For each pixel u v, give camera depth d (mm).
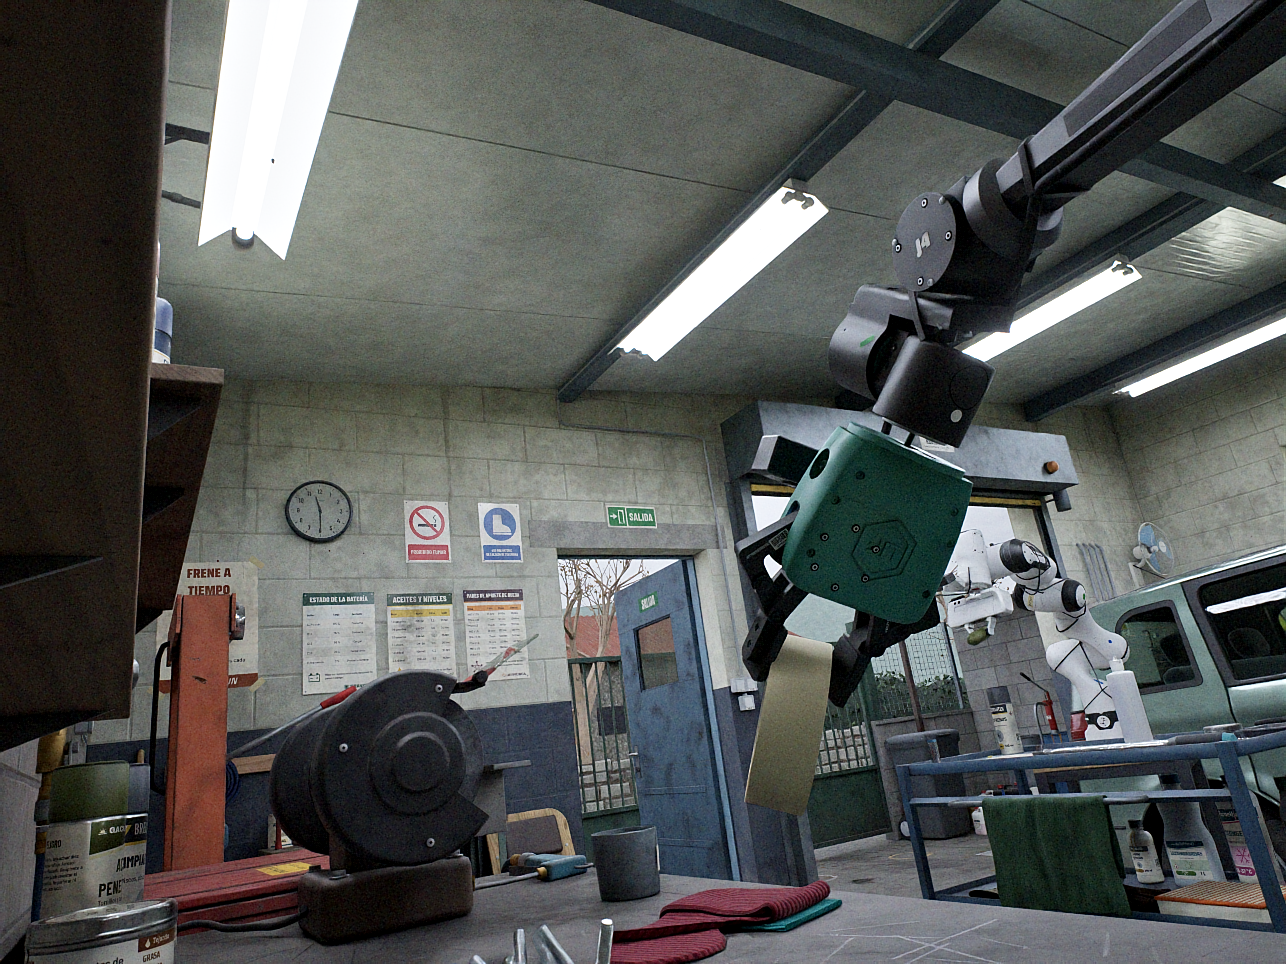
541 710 3939
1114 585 6441
